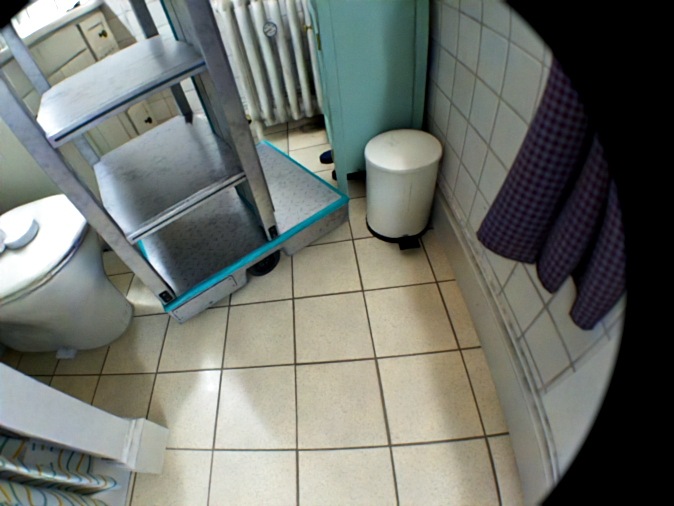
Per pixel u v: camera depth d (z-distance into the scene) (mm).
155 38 819
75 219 735
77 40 1067
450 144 787
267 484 669
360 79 837
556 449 443
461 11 557
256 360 863
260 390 809
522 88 442
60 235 706
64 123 514
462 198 771
